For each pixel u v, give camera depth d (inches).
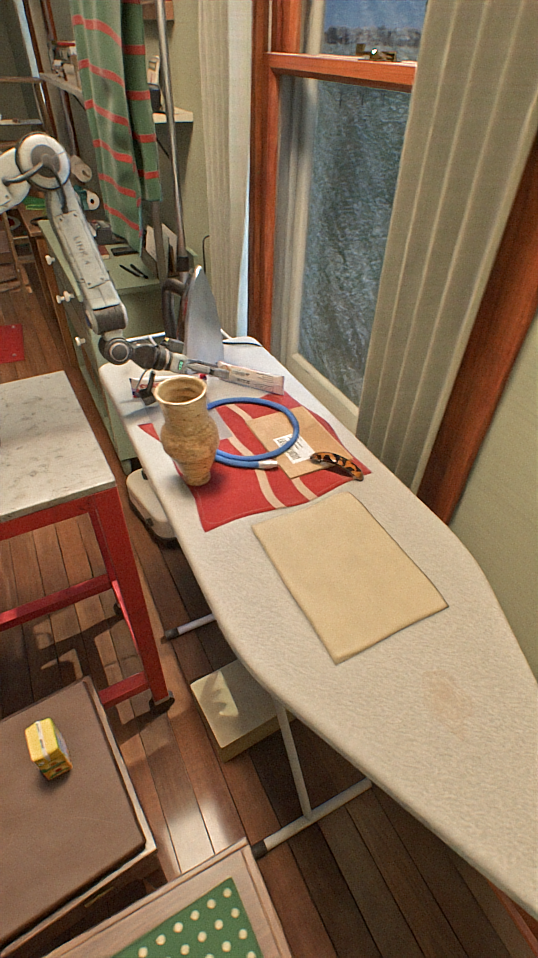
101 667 58.08
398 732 20.47
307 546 27.62
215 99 43.84
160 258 54.96
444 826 18.13
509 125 21.80
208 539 27.99
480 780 19.23
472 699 21.59
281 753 51.67
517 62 20.32
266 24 42.27
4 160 25.22
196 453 28.10
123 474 83.40
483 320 27.87
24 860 30.08
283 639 23.48
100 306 30.47
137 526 74.75
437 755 19.86
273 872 44.30
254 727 49.02
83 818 31.76
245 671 53.31
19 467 31.59
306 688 21.75
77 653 59.30
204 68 44.80
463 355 29.92
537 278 24.29
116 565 35.90
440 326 28.04
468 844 17.73
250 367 42.58
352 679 22.11
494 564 33.81
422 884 43.96
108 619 62.83
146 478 72.41
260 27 41.83
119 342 31.97
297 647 23.20
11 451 32.76
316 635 23.69
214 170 48.82
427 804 18.57
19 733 35.47
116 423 75.66
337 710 21.08
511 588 33.02
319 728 20.74
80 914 31.25
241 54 39.80
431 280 28.00
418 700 21.49
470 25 22.07
